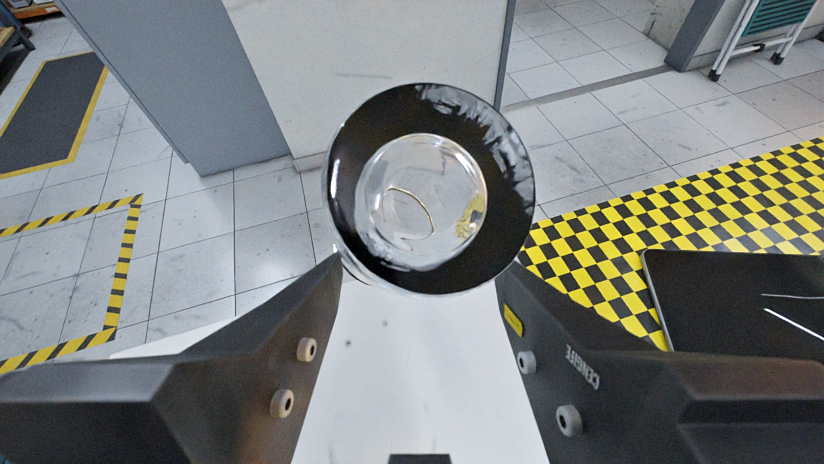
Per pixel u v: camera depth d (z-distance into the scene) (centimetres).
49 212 156.3
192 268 133.5
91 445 5.3
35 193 164.2
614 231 34.7
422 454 5.7
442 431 25.9
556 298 9.2
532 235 35.1
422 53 134.7
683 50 176.9
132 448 5.3
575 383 7.6
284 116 138.0
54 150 181.3
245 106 143.4
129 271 134.8
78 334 121.1
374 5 117.0
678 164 146.3
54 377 5.0
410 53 133.3
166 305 125.2
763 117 158.8
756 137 152.0
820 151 38.7
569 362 7.7
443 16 126.3
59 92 214.5
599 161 150.4
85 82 219.3
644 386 5.6
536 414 9.7
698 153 149.0
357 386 28.1
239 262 133.6
